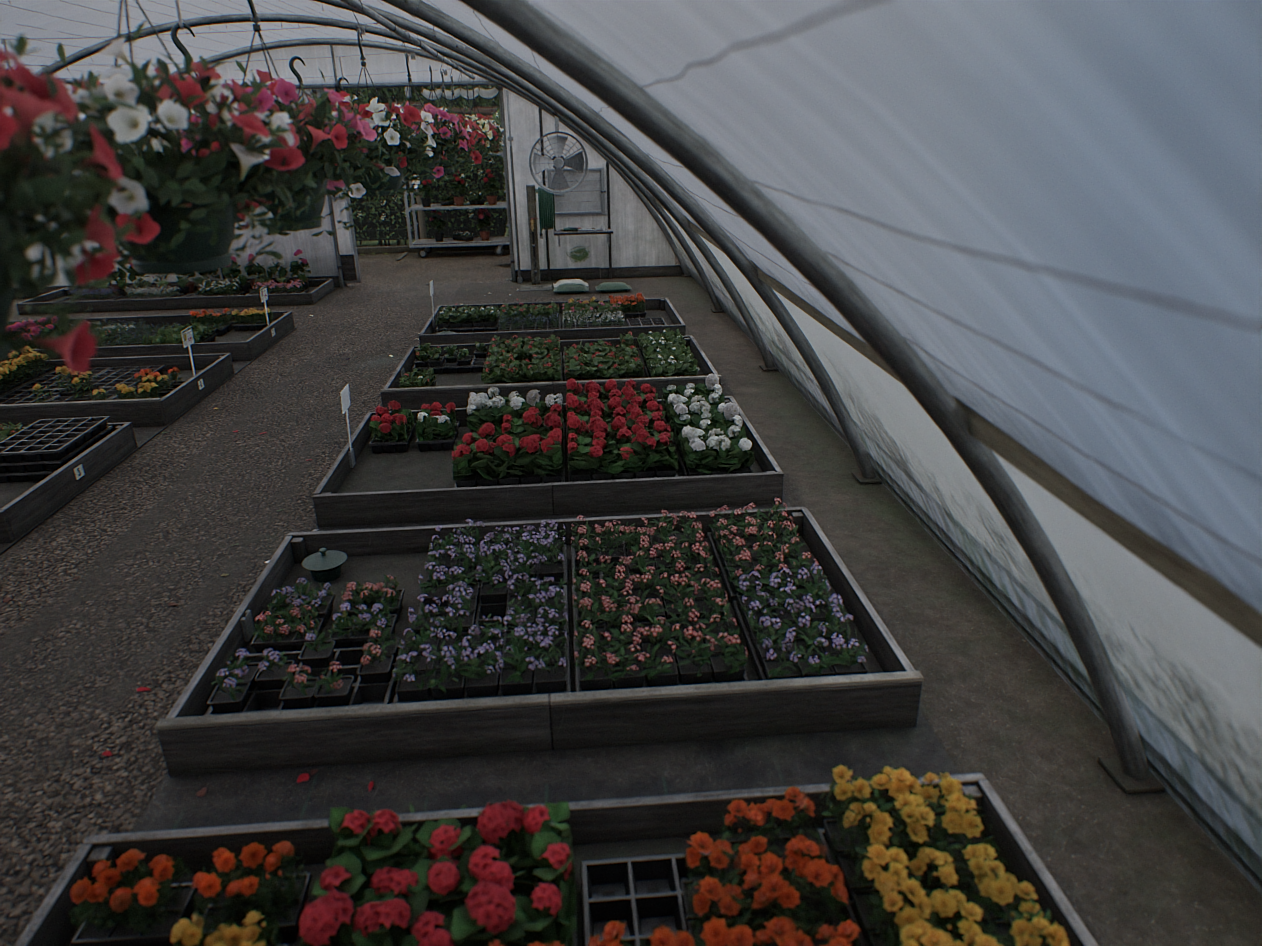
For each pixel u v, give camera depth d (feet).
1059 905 5.410
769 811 6.419
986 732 7.715
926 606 9.736
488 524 10.847
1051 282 2.131
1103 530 4.369
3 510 11.618
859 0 1.378
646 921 5.763
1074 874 6.248
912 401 7.828
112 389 17.770
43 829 6.870
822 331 10.155
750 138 3.743
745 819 6.431
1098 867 6.302
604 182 30.112
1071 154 1.365
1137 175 1.252
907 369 5.585
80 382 16.929
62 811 7.050
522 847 5.692
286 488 13.390
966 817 5.605
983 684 8.371
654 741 7.624
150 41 23.173
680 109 4.729
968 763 7.349
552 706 7.409
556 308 22.886
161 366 19.407
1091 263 1.782
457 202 36.933
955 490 8.654
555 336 21.304
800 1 1.635
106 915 5.462
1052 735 7.658
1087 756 7.397
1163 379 2.045
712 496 12.265
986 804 6.322
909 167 2.207
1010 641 9.048
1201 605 4.032
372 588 9.530
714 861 5.381
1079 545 5.670
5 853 6.647
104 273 3.533
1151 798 6.926
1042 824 6.697
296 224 7.340
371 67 28.241
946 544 10.703
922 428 8.215
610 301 23.962
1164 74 0.976
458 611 8.447
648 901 5.761
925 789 5.992
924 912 5.005
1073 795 6.976
